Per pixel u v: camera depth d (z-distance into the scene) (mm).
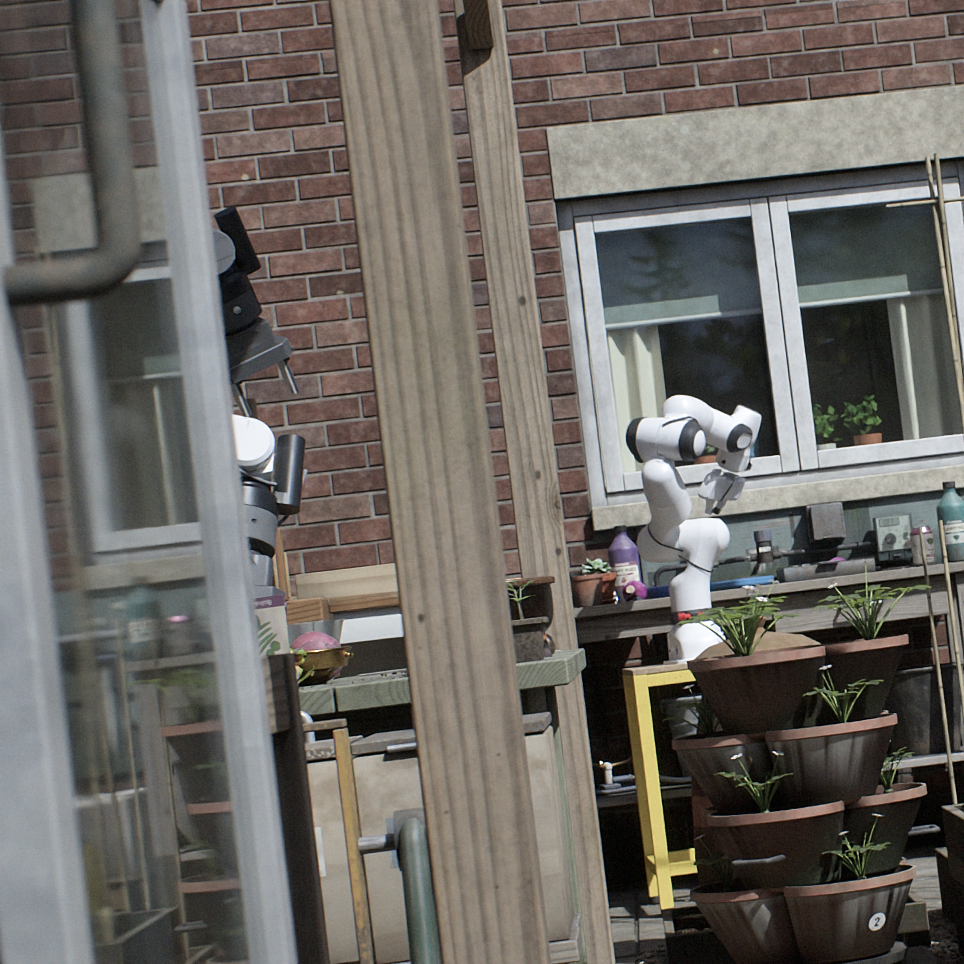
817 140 8647
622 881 8493
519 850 2021
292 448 3445
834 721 5589
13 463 869
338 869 2811
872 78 8675
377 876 2815
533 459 4483
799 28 8662
